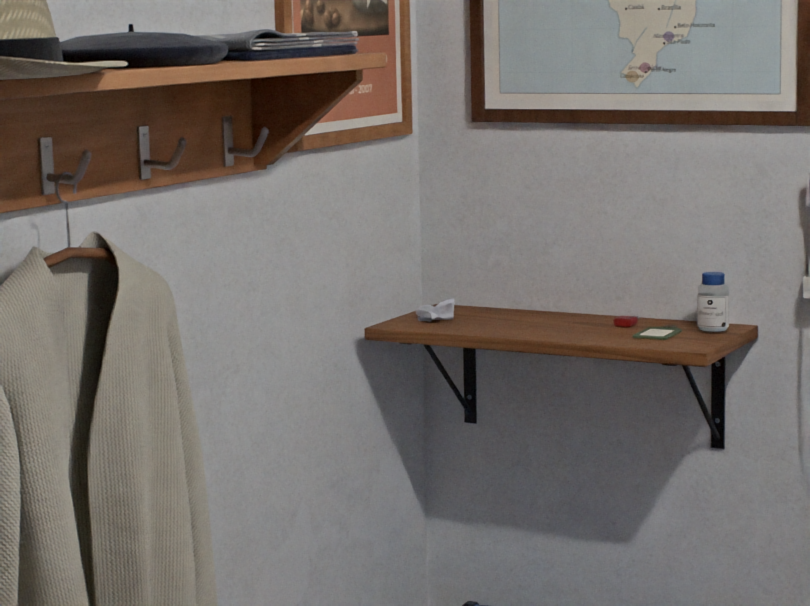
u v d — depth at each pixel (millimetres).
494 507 3279
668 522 3113
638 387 3100
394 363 3207
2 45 1861
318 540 3006
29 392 2189
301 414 2932
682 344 2822
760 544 3035
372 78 3053
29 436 2190
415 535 3320
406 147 3197
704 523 3080
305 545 2969
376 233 3119
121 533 2384
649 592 3152
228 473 2751
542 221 3139
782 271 2940
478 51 3125
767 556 3032
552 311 3154
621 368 3110
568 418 3176
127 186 2450
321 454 2997
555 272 3143
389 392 3196
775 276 2947
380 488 3188
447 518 3333
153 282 2423
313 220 2929
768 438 2998
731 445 3032
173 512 2453
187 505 2475
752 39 2891
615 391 3122
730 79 2920
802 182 2899
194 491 2531
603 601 3200
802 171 2896
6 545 2149
